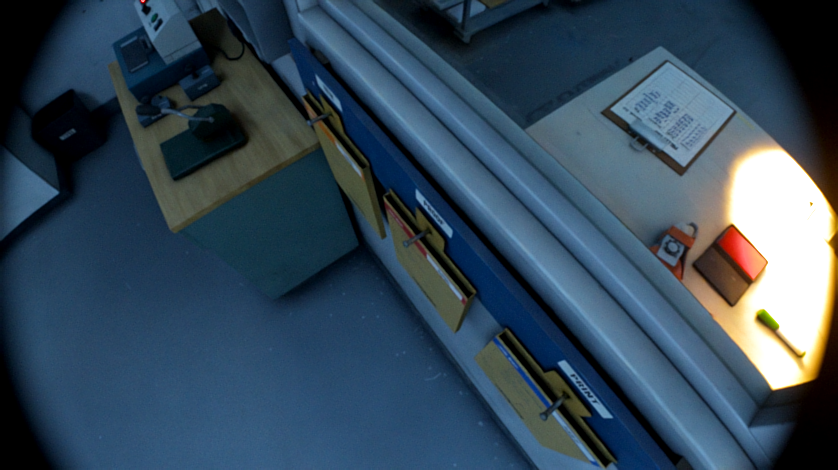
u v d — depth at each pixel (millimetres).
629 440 399
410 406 1393
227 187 909
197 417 1383
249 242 1113
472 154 493
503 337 574
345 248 1538
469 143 490
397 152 550
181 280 1620
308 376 1445
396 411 1387
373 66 566
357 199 905
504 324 548
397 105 531
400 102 533
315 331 1517
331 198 1203
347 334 1509
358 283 1597
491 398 1196
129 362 1471
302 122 987
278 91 1039
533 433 745
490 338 794
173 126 1001
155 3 965
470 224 536
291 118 995
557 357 448
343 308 1554
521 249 440
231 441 1348
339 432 1360
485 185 472
